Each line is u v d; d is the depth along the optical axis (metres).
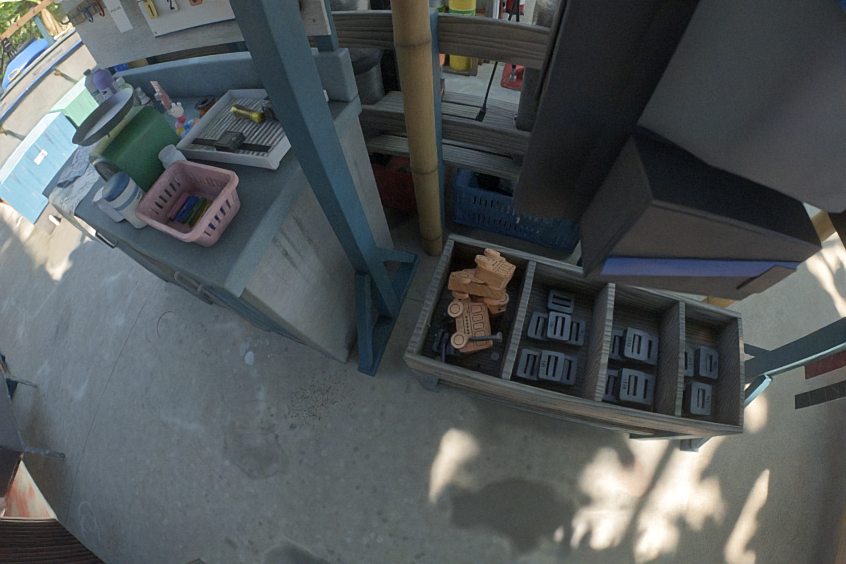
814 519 0.751
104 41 0.680
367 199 1.101
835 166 0.086
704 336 0.843
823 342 0.550
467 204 1.463
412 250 1.540
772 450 0.987
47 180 1.558
